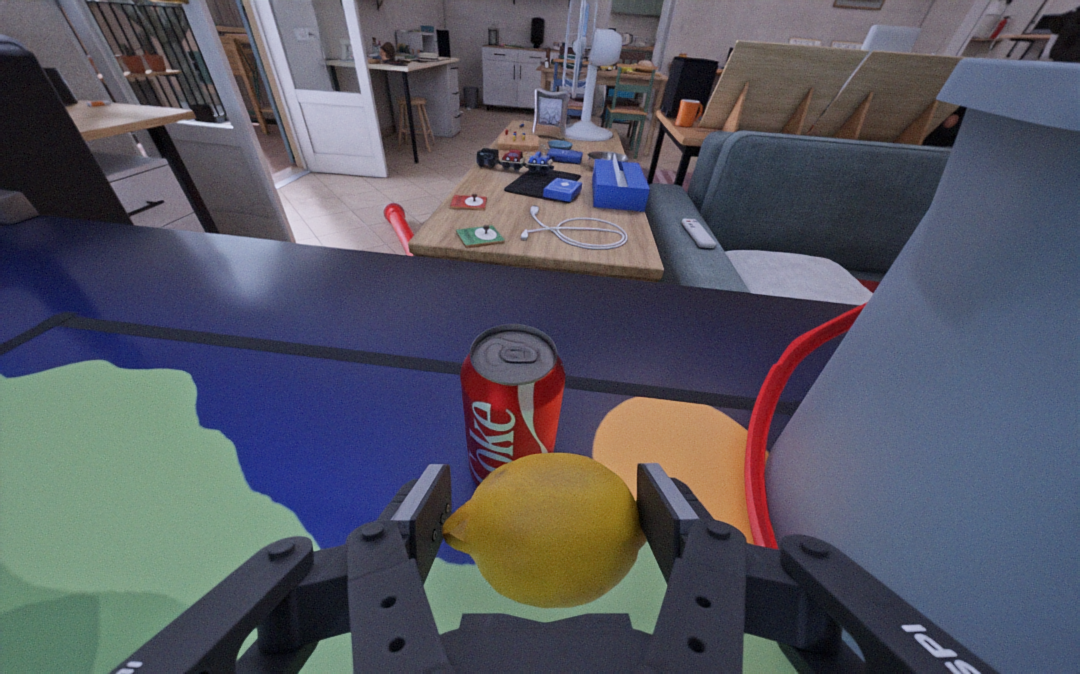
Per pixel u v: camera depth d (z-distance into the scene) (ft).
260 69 9.229
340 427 0.995
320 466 0.906
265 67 9.071
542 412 0.665
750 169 3.774
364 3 11.733
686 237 3.535
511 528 0.354
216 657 0.201
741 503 0.897
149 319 1.288
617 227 2.456
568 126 4.608
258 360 1.168
